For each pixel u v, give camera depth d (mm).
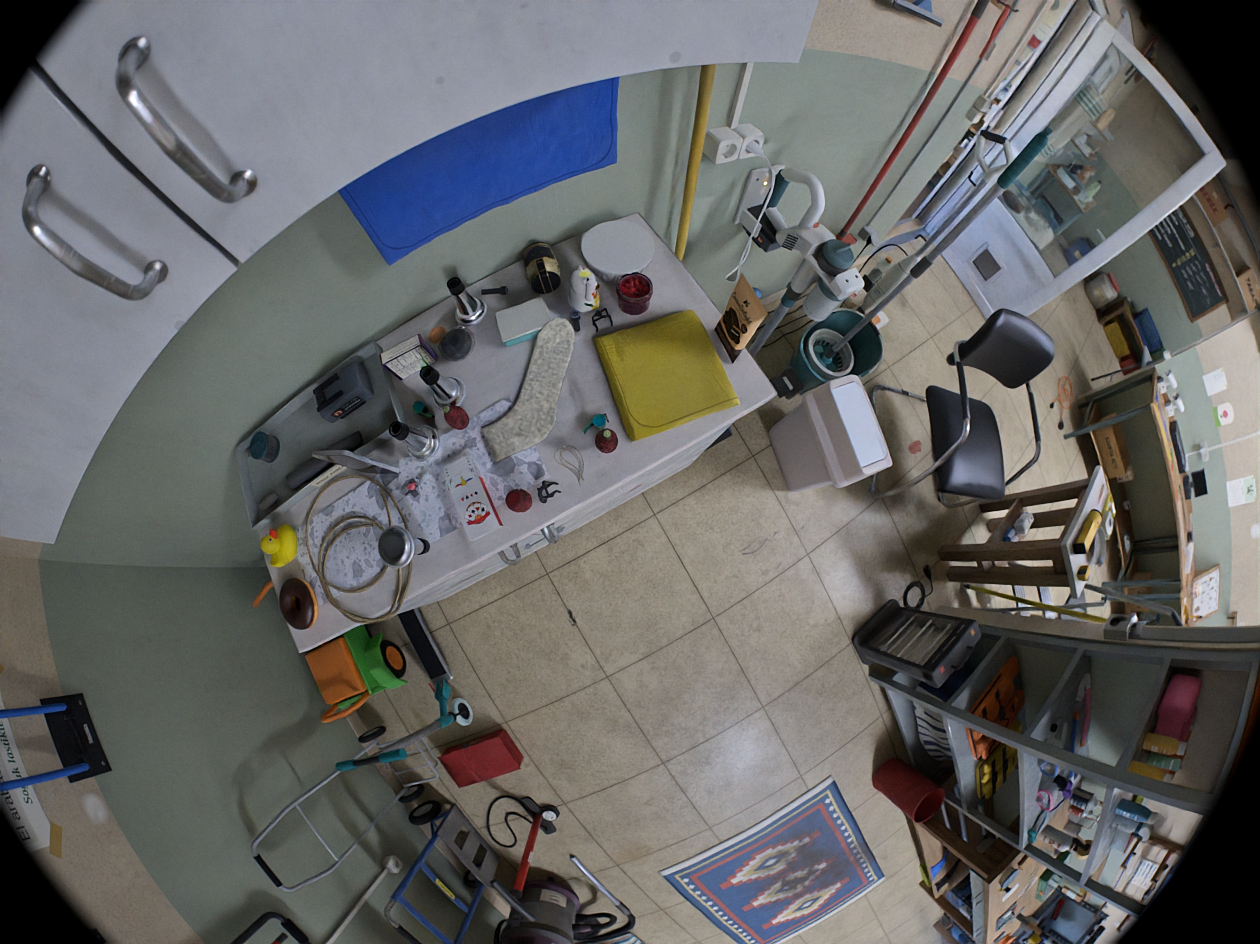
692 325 670
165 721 465
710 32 183
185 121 70
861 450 1016
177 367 392
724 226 954
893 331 1679
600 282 713
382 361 610
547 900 989
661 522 1511
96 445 158
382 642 1300
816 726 1317
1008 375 986
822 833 1171
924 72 466
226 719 699
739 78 471
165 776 346
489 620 1441
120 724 302
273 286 434
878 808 1181
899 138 756
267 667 1021
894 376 1627
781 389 1457
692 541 1495
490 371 679
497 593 1463
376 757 768
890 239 1811
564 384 671
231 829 426
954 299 1738
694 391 654
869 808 1187
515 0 122
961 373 950
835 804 1209
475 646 1420
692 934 1038
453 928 765
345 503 631
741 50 206
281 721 926
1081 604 665
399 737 1326
